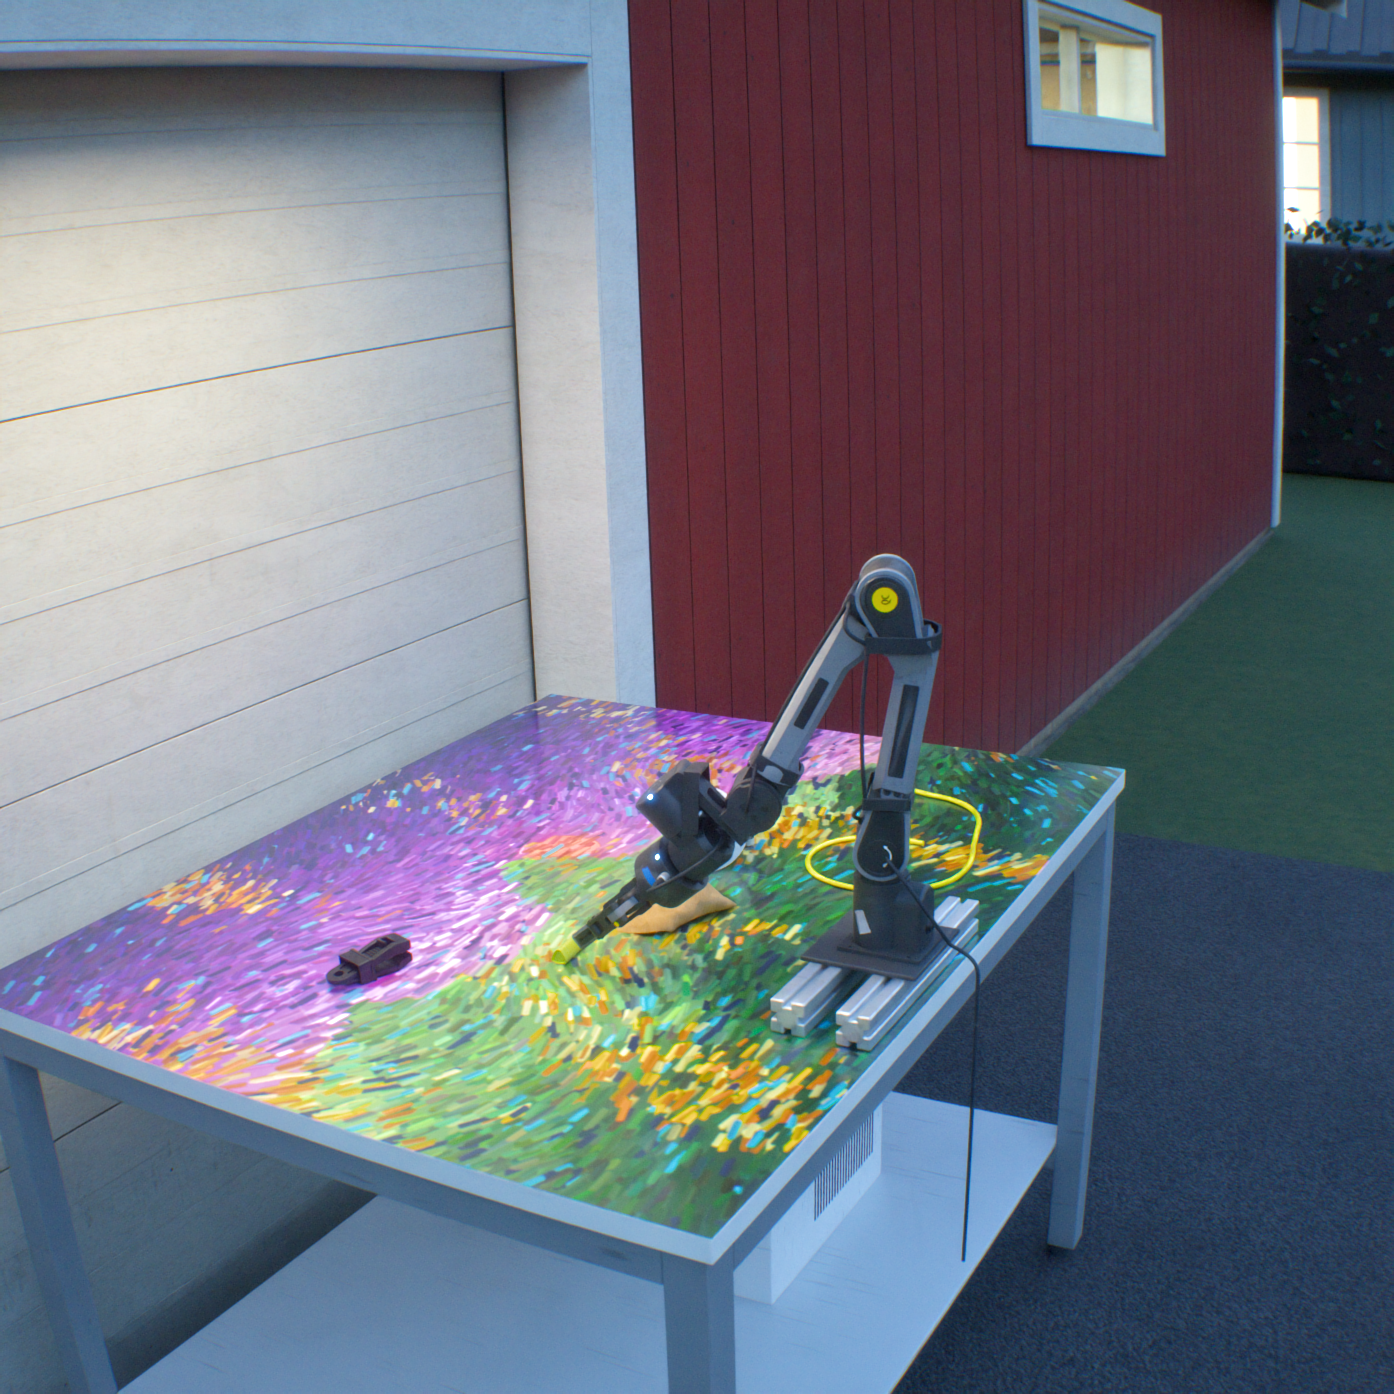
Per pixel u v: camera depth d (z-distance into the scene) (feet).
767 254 11.228
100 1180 7.735
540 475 9.982
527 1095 5.624
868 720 13.581
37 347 6.882
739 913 6.985
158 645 7.755
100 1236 7.758
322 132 8.182
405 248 8.880
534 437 9.929
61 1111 7.485
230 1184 8.547
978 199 14.406
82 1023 6.157
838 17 11.727
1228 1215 9.418
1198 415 22.141
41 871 7.276
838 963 6.163
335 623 8.823
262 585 8.313
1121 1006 12.058
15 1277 7.288
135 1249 7.969
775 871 7.392
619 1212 4.937
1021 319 15.644
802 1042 5.910
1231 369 23.713
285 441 8.308
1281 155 25.689
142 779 7.764
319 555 8.648
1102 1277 8.961
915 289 13.416
